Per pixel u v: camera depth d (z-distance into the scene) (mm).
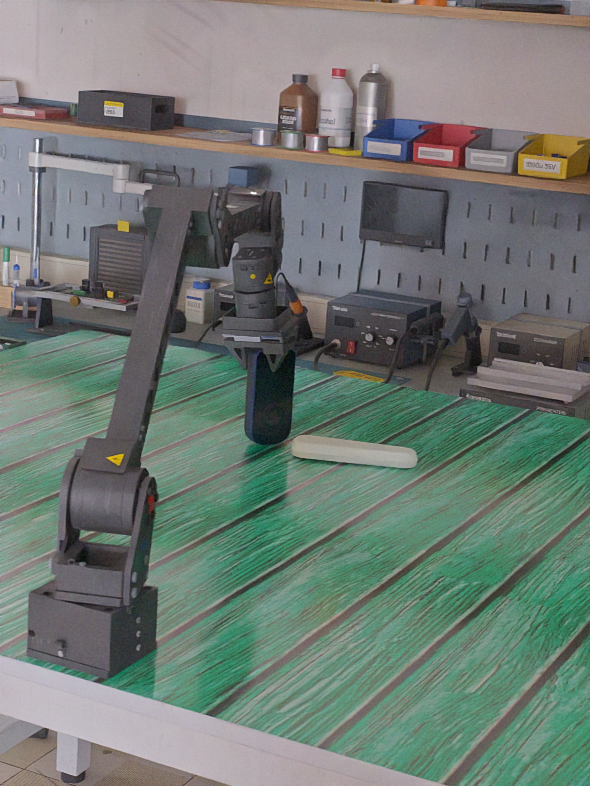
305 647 1601
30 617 1526
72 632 1506
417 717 1461
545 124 3397
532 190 3416
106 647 1491
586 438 2467
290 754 1403
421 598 1755
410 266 3577
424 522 2013
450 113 3488
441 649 1619
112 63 3848
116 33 3826
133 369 1606
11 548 1823
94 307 3781
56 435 2288
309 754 1393
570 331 3262
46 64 3933
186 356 2835
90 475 1525
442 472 2235
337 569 1826
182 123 3773
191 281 3799
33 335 3449
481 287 3511
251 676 1525
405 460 2232
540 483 2214
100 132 3568
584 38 3324
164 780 3196
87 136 3894
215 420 2425
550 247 3422
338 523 1987
